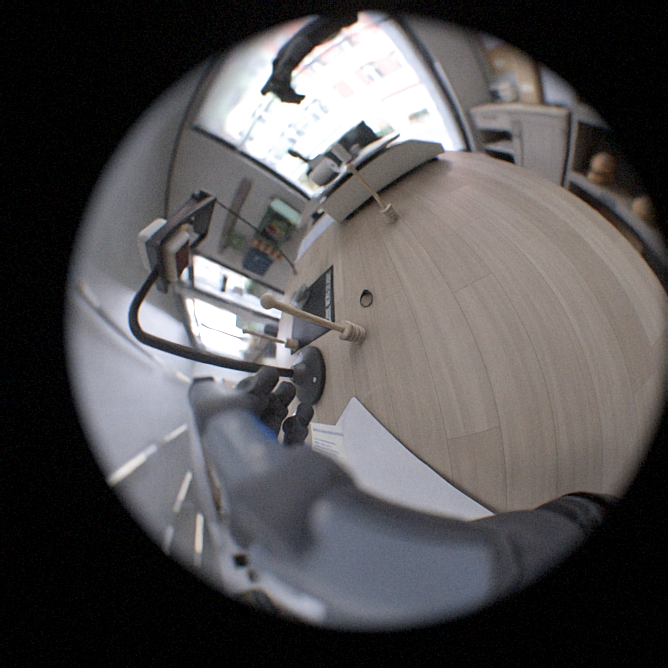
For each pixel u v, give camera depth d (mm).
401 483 80
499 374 74
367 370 147
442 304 118
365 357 153
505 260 88
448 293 117
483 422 69
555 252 53
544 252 61
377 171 205
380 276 176
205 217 112
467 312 103
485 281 98
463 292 109
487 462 53
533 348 62
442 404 93
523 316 72
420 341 122
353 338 152
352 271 217
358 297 189
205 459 1481
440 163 175
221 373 3583
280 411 75
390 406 119
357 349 164
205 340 2704
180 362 1648
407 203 192
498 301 87
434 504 55
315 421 172
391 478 87
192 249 113
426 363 113
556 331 50
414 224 167
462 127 426
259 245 1133
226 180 516
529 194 67
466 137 507
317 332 224
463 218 123
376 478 94
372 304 170
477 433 69
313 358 195
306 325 255
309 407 97
